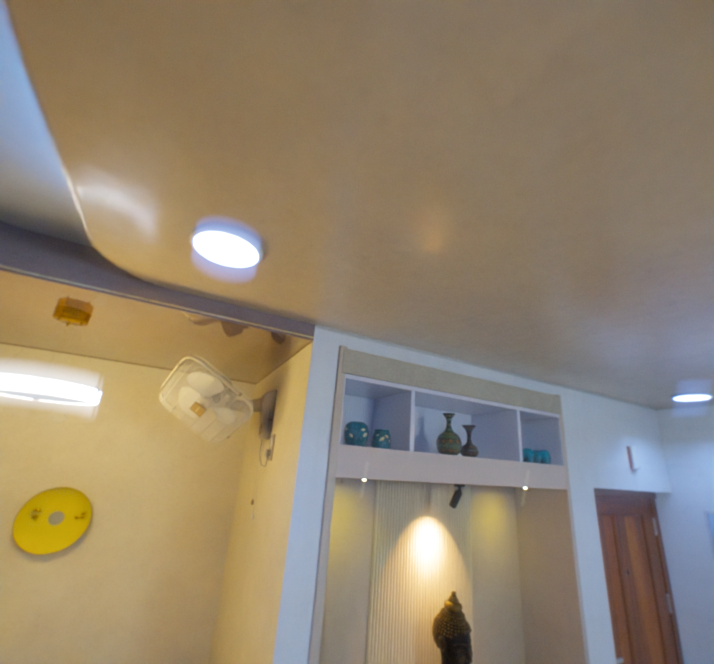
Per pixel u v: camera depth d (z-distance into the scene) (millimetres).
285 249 1180
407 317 1640
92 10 564
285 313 1698
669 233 964
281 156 815
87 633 2101
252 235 1117
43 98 717
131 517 2335
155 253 1259
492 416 2475
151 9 558
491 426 2463
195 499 2527
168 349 2135
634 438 2886
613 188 831
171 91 683
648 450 2936
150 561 2321
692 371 2083
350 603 1920
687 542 2782
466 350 2021
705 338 1615
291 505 1545
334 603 1883
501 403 2267
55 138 810
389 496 2173
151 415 2537
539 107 661
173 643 2268
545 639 2246
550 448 2485
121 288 1443
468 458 2016
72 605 2103
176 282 1465
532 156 764
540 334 1716
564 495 2335
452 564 2254
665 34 539
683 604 2726
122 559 2260
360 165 824
